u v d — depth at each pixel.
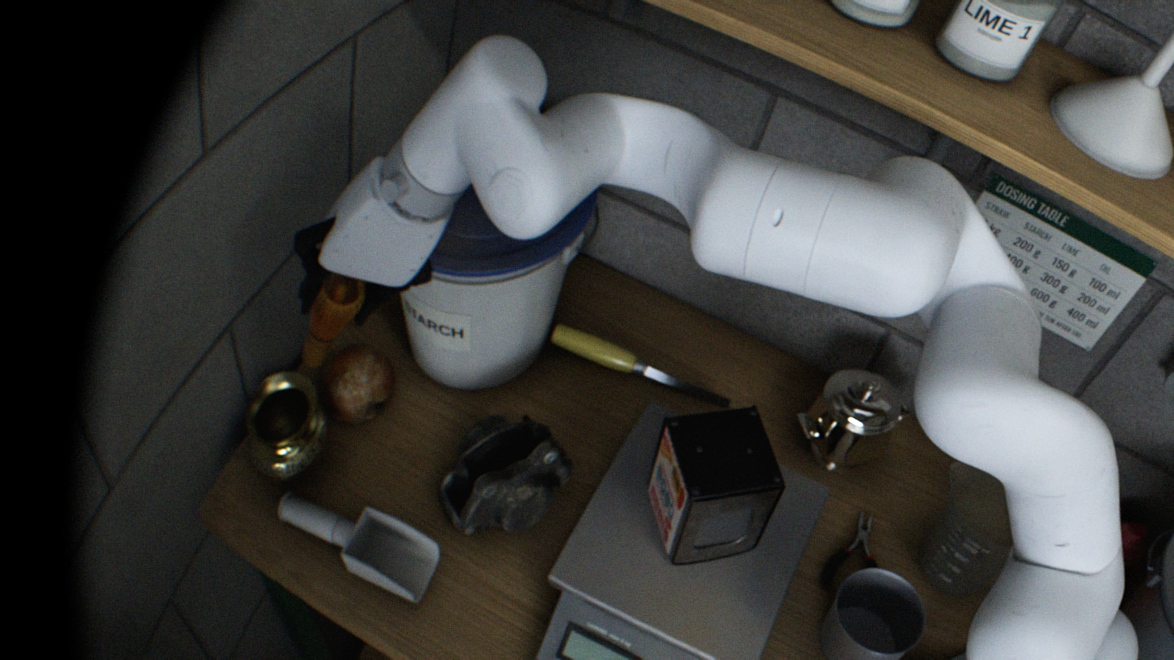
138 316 0.477
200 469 0.695
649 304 1.143
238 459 0.718
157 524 0.621
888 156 0.975
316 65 0.604
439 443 0.890
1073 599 0.697
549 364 1.019
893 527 1.167
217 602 0.815
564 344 1.021
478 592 0.843
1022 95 0.752
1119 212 0.727
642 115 0.569
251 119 0.538
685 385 1.098
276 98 0.563
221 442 0.730
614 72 0.905
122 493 0.531
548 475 0.894
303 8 0.521
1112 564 0.730
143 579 0.609
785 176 0.535
